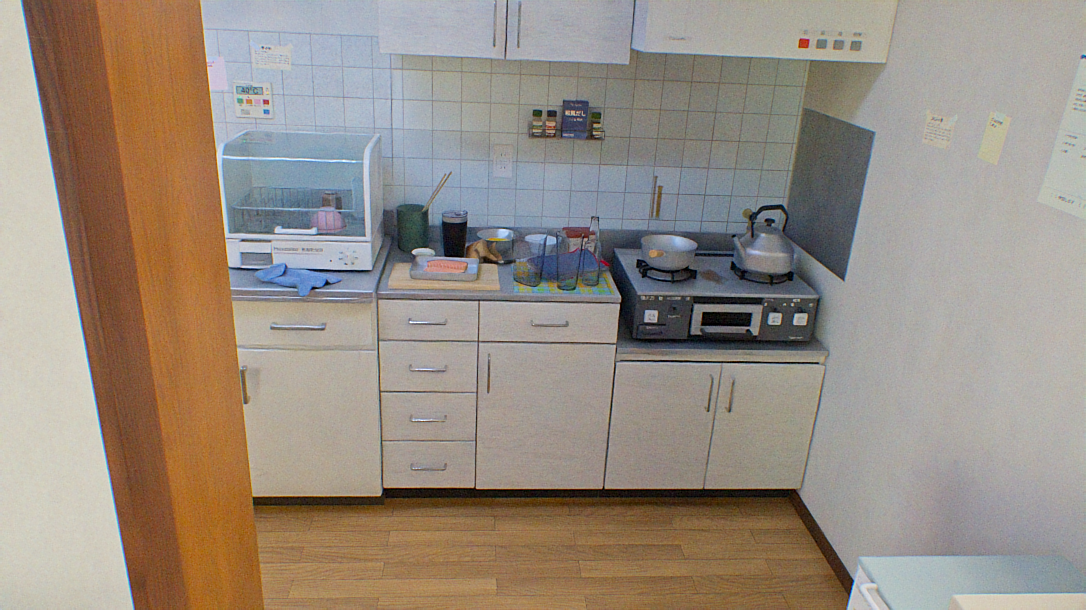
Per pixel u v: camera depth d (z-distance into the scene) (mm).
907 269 2082
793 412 2598
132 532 672
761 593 2352
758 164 2835
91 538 675
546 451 2588
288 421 2445
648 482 2663
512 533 2560
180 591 775
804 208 2731
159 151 866
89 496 659
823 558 2517
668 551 2513
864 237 2315
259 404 2416
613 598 2303
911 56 2082
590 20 2279
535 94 2687
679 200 2865
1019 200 1659
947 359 1900
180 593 775
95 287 589
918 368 2023
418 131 2707
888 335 2171
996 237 1730
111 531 674
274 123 2660
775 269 2527
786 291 2497
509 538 2536
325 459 2506
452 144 2732
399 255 2670
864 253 2313
